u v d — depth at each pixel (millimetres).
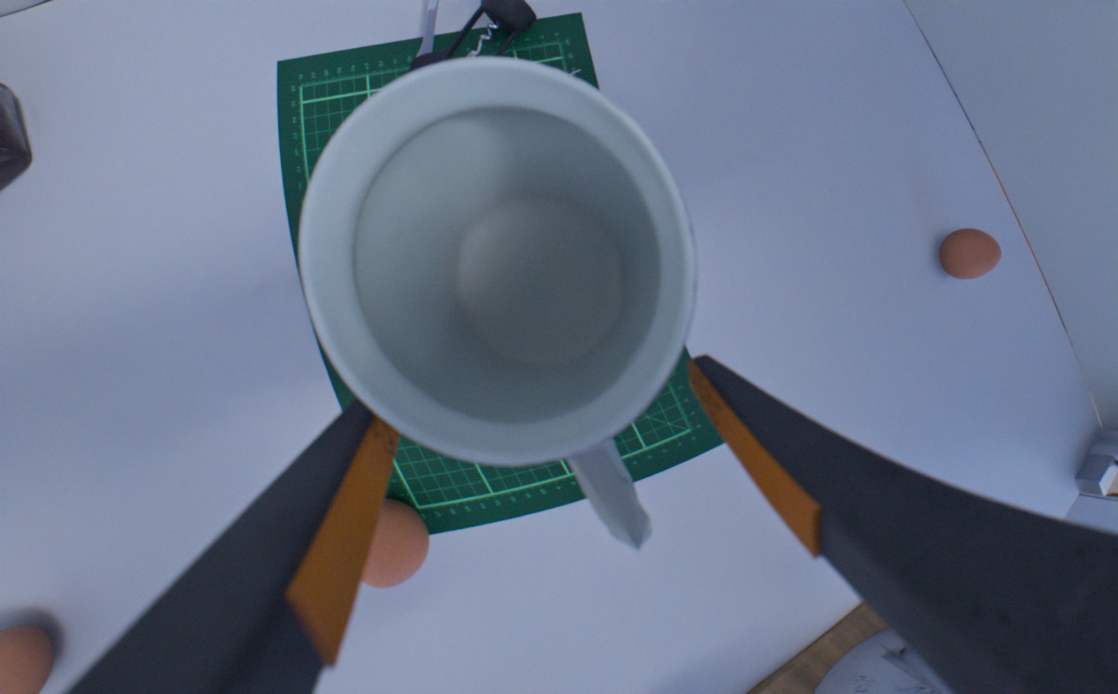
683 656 90
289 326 116
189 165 113
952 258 304
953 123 406
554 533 125
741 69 333
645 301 106
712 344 232
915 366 274
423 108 74
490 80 81
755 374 231
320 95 184
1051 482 247
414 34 234
